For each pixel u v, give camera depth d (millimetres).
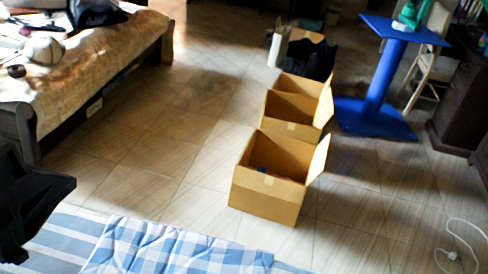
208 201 2200
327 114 2471
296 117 2895
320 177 2559
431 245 2194
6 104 2015
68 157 2319
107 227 781
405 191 2579
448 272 2046
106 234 766
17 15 2712
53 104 2016
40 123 1966
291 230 2117
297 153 2373
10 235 289
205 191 2265
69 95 2167
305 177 2442
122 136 2581
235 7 5617
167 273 715
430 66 3257
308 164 2387
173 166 2407
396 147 3038
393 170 2764
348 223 2235
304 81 3335
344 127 3141
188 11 5096
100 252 730
